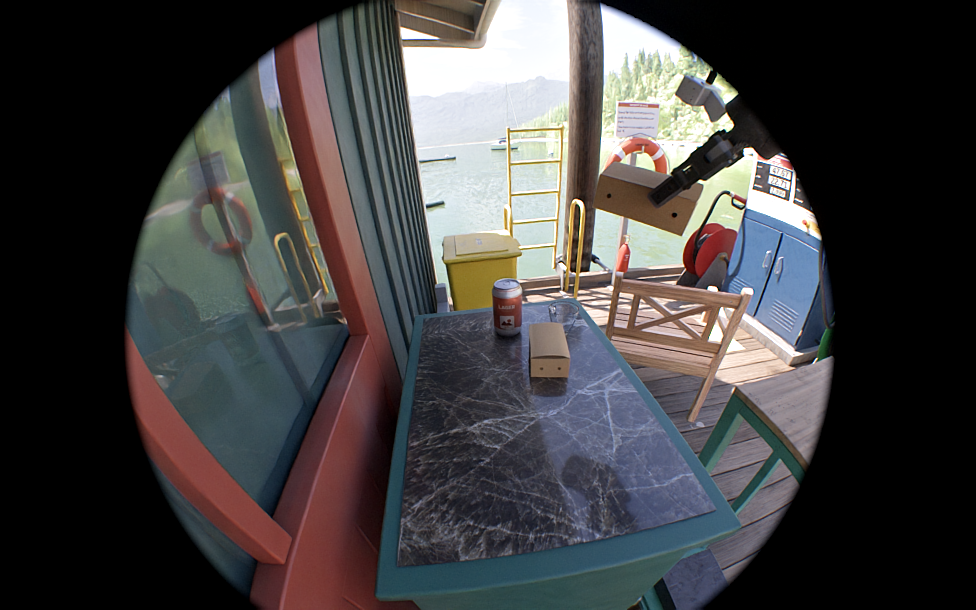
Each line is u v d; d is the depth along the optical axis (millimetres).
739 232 2333
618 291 1442
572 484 397
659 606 863
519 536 347
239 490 229
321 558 322
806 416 426
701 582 824
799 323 1874
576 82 2470
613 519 351
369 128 1071
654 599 887
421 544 346
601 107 2572
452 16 1849
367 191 990
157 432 160
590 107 2537
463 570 322
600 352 629
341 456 427
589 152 2748
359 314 599
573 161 2853
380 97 1220
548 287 3334
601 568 311
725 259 2673
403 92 1988
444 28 2140
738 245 2368
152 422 158
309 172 454
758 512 1179
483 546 340
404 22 2079
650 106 2270
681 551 319
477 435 478
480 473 422
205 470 198
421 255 2132
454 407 532
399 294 1246
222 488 211
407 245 1593
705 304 1305
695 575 850
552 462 428
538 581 309
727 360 2090
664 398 1858
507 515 370
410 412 534
